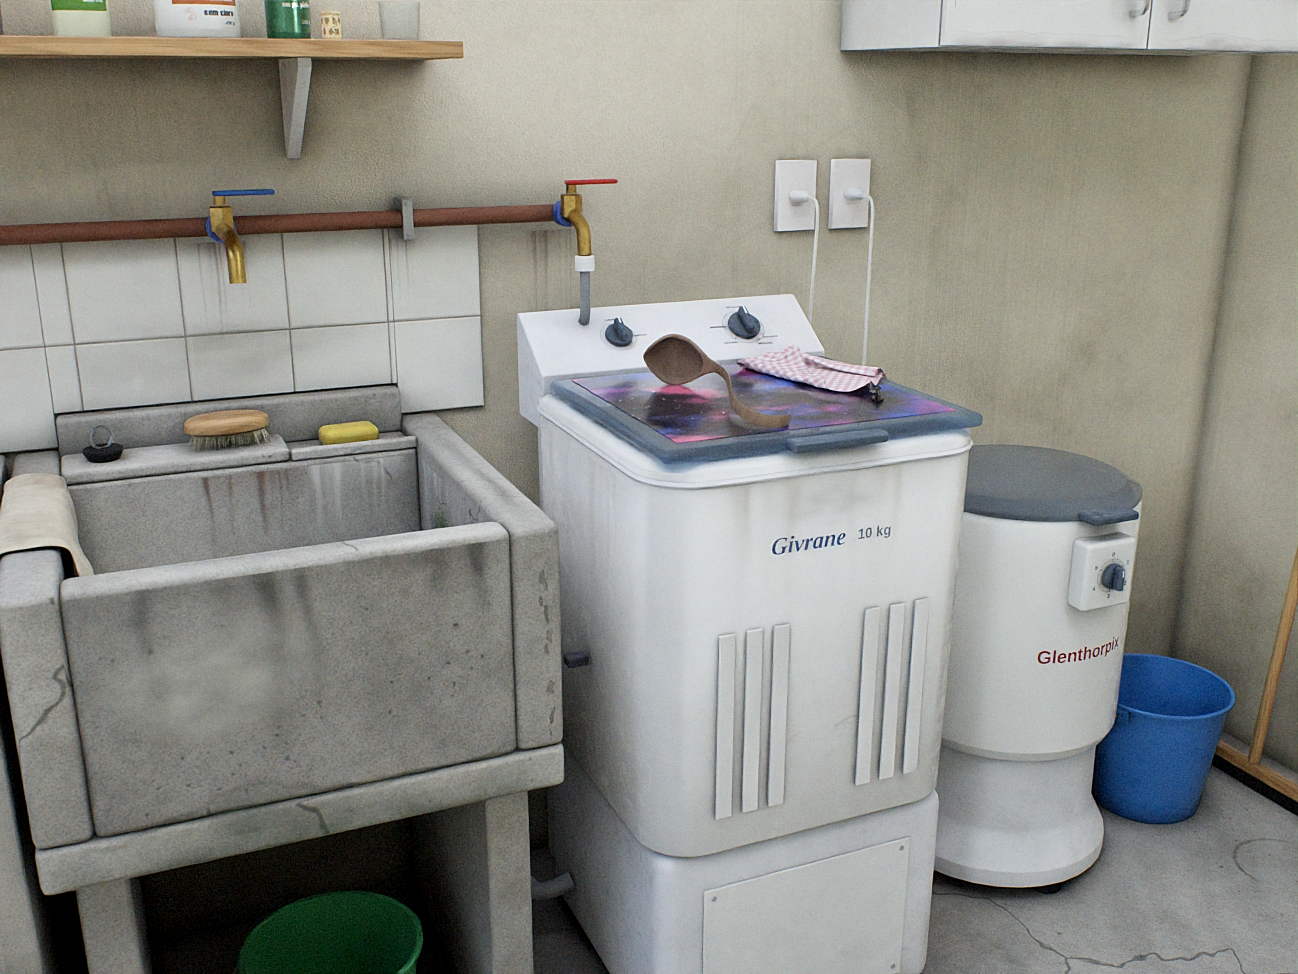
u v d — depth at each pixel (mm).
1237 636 2753
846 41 2153
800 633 1694
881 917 1916
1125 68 2427
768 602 1658
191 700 1419
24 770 1369
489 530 1518
